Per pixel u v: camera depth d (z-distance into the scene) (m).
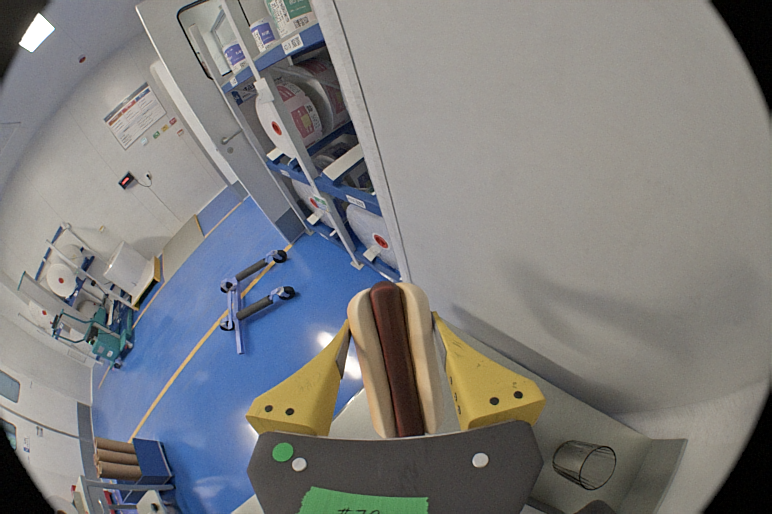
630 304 0.136
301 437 0.069
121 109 1.361
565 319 0.230
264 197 1.501
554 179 0.137
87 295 1.646
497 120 0.138
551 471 0.185
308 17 0.416
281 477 0.050
